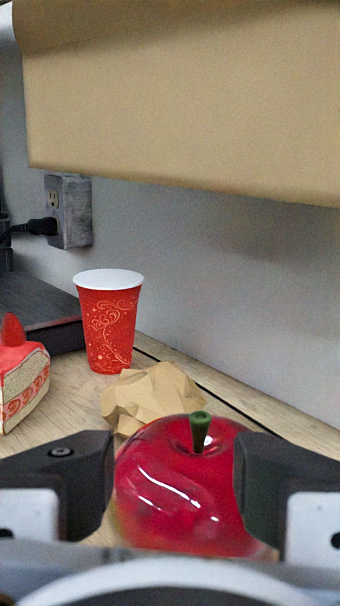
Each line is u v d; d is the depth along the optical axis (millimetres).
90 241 778
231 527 229
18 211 966
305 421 497
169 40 308
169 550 229
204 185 309
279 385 541
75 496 124
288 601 50
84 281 584
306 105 246
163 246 649
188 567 51
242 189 286
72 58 393
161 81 321
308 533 76
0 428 453
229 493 234
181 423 278
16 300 649
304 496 78
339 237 454
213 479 237
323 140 242
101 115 378
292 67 248
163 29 310
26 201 932
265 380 555
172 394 434
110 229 735
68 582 52
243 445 138
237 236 548
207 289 600
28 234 951
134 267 706
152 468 245
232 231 552
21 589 58
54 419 482
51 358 615
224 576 51
